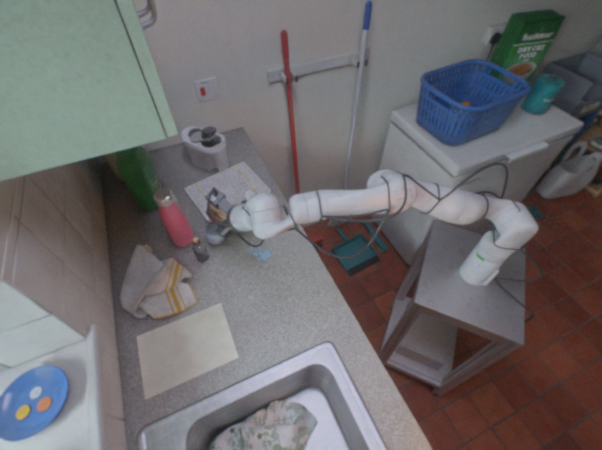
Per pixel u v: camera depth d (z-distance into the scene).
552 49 2.034
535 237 2.200
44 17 0.360
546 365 1.684
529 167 1.698
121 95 0.450
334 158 1.913
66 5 0.360
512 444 1.469
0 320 0.574
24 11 0.350
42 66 0.390
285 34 1.260
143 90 0.457
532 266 2.057
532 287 1.964
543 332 1.790
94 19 0.379
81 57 0.400
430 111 1.469
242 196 1.206
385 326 1.818
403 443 0.725
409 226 1.869
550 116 1.628
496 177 1.616
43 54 0.382
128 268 0.996
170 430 0.742
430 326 1.562
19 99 0.404
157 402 0.780
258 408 0.893
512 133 1.541
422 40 1.569
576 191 2.406
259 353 0.851
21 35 0.362
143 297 0.900
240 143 1.414
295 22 1.258
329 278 0.990
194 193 1.218
